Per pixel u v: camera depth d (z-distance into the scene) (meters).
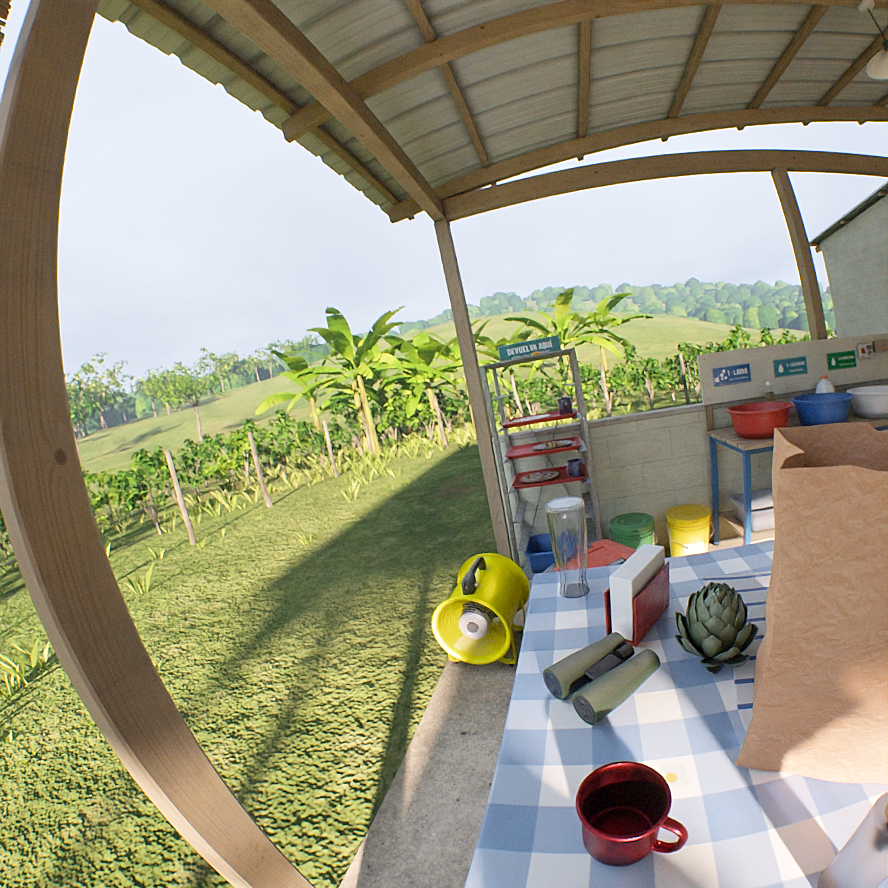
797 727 0.247
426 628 2.112
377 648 1.984
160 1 0.482
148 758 0.297
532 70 1.334
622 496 2.317
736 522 1.915
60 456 0.289
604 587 0.773
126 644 0.324
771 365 1.869
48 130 0.218
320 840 0.840
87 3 0.185
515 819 0.322
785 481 0.230
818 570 0.221
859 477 0.187
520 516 2.196
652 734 0.387
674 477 2.203
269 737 1.354
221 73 0.893
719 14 0.851
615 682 0.445
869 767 0.184
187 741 0.355
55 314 0.281
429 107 1.504
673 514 2.055
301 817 0.951
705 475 2.144
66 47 0.191
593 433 2.292
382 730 1.335
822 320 1.717
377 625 2.230
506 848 0.287
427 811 0.939
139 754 0.289
